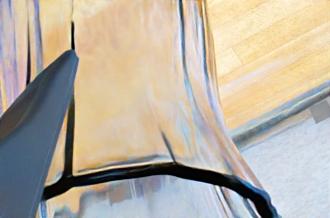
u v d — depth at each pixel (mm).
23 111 109
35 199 87
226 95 1702
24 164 89
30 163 90
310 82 1747
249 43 1594
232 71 1646
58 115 104
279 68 1680
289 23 1581
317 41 1646
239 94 1711
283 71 1691
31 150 92
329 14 1592
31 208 84
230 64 1628
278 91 1740
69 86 113
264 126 1823
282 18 1564
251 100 1738
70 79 114
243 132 1814
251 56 1626
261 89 1718
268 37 1596
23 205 83
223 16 1516
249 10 1522
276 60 1657
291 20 1575
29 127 95
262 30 1575
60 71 113
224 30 1546
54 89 108
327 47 1670
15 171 86
